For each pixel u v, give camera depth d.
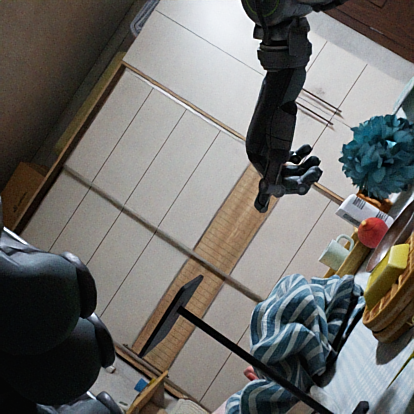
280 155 0.663
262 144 0.676
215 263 3.515
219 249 3.519
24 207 3.838
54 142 4.363
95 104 3.690
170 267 3.582
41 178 3.821
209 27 3.627
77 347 0.094
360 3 4.138
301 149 0.742
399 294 0.686
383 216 1.353
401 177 1.428
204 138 3.589
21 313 0.078
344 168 1.530
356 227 1.455
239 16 3.606
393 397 0.610
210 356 3.503
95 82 4.358
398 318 0.697
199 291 3.545
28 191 3.835
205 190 3.561
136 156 3.640
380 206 1.605
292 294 1.029
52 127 4.312
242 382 3.464
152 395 3.235
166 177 3.602
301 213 3.468
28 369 0.092
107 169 3.660
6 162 4.022
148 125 3.646
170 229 3.571
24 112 3.855
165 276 3.582
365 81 3.464
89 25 3.946
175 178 3.594
